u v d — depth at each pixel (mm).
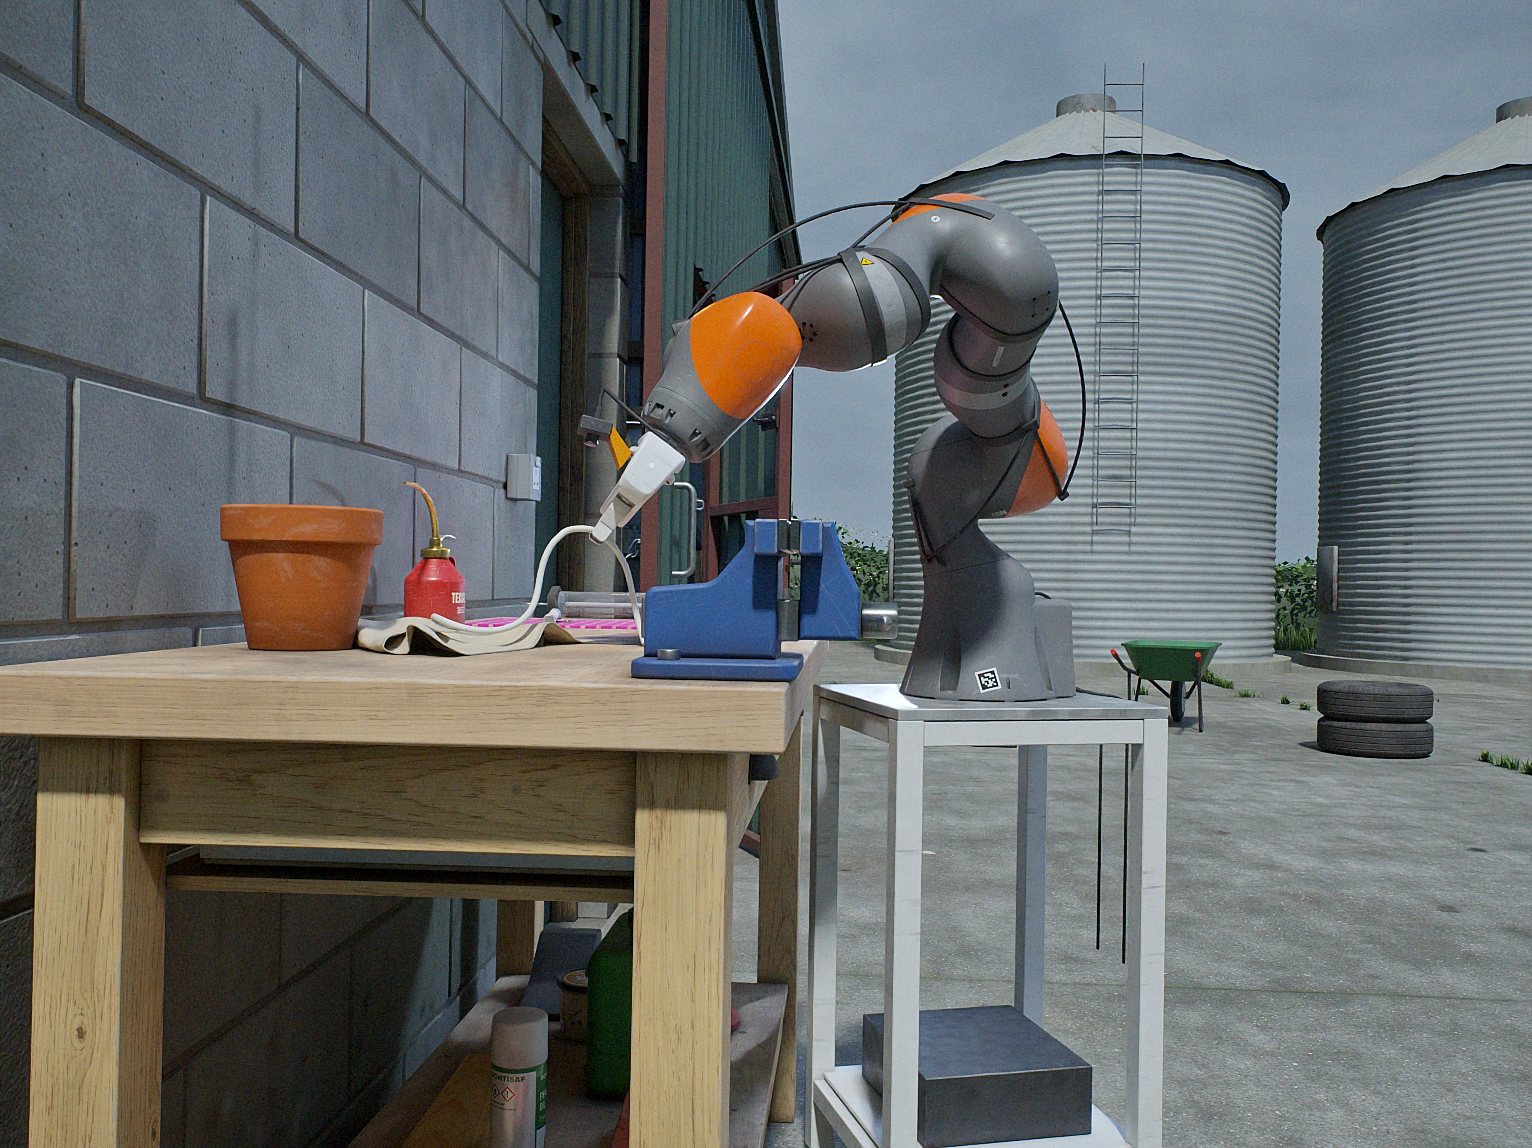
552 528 3660
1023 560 14634
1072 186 14487
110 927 1043
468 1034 2080
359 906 1862
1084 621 14425
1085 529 14417
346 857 1115
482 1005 2221
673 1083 1016
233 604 1468
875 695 2048
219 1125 1460
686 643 1072
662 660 1034
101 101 1201
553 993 2202
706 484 5244
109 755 1044
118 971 1043
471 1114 1678
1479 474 14751
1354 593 16030
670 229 3823
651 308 3757
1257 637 15115
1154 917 1930
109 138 1218
